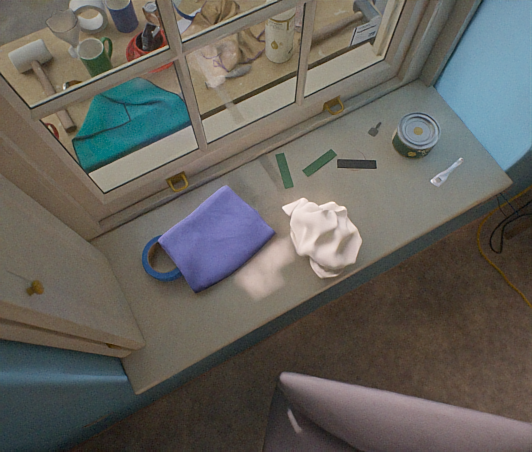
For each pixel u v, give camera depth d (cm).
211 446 163.3
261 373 172.0
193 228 101.0
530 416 165.0
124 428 166.0
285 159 109.8
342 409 101.9
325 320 178.7
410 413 100.1
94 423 125.4
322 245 96.0
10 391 52.0
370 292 182.3
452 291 181.9
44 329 57.0
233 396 169.3
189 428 165.6
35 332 54.5
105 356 86.7
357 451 119.5
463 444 99.2
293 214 99.3
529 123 94.9
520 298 180.4
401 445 102.0
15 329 50.4
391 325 177.5
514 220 192.2
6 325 48.3
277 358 173.8
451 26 99.0
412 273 184.8
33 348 59.5
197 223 101.6
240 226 101.5
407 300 180.9
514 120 98.3
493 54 95.0
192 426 165.8
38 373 57.4
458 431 99.1
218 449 163.0
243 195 106.9
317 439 121.1
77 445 156.9
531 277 183.3
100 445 164.1
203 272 97.3
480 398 167.4
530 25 83.9
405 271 185.2
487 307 179.3
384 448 104.3
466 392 168.3
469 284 182.8
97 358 81.7
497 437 98.3
